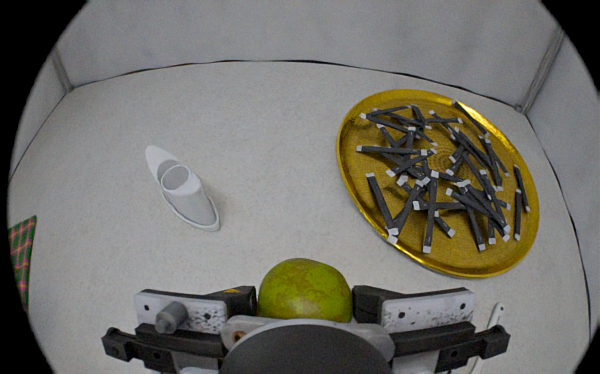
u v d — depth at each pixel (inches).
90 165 16.22
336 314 5.85
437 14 17.19
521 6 13.17
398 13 17.76
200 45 21.35
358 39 20.53
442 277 13.24
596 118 11.62
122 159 16.51
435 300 3.99
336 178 16.17
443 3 16.09
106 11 15.76
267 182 15.82
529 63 18.03
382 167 16.61
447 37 18.75
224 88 20.61
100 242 13.15
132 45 20.50
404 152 16.30
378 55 21.65
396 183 16.04
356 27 19.58
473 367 10.44
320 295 5.88
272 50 22.16
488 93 22.72
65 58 19.01
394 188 15.84
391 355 3.10
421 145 17.87
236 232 14.12
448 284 13.04
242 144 17.29
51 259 12.00
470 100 22.03
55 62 18.03
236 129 18.02
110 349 3.22
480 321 11.91
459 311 4.02
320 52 22.47
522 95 21.42
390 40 20.17
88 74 22.43
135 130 18.08
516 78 20.18
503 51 18.03
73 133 18.33
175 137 17.59
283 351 2.27
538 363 10.12
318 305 5.76
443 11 16.75
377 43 20.60
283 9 18.61
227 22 19.70
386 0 16.87
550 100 17.70
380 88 21.35
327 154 17.10
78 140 17.76
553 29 13.32
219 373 2.40
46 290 10.81
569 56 13.00
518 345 10.95
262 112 18.99
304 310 5.71
